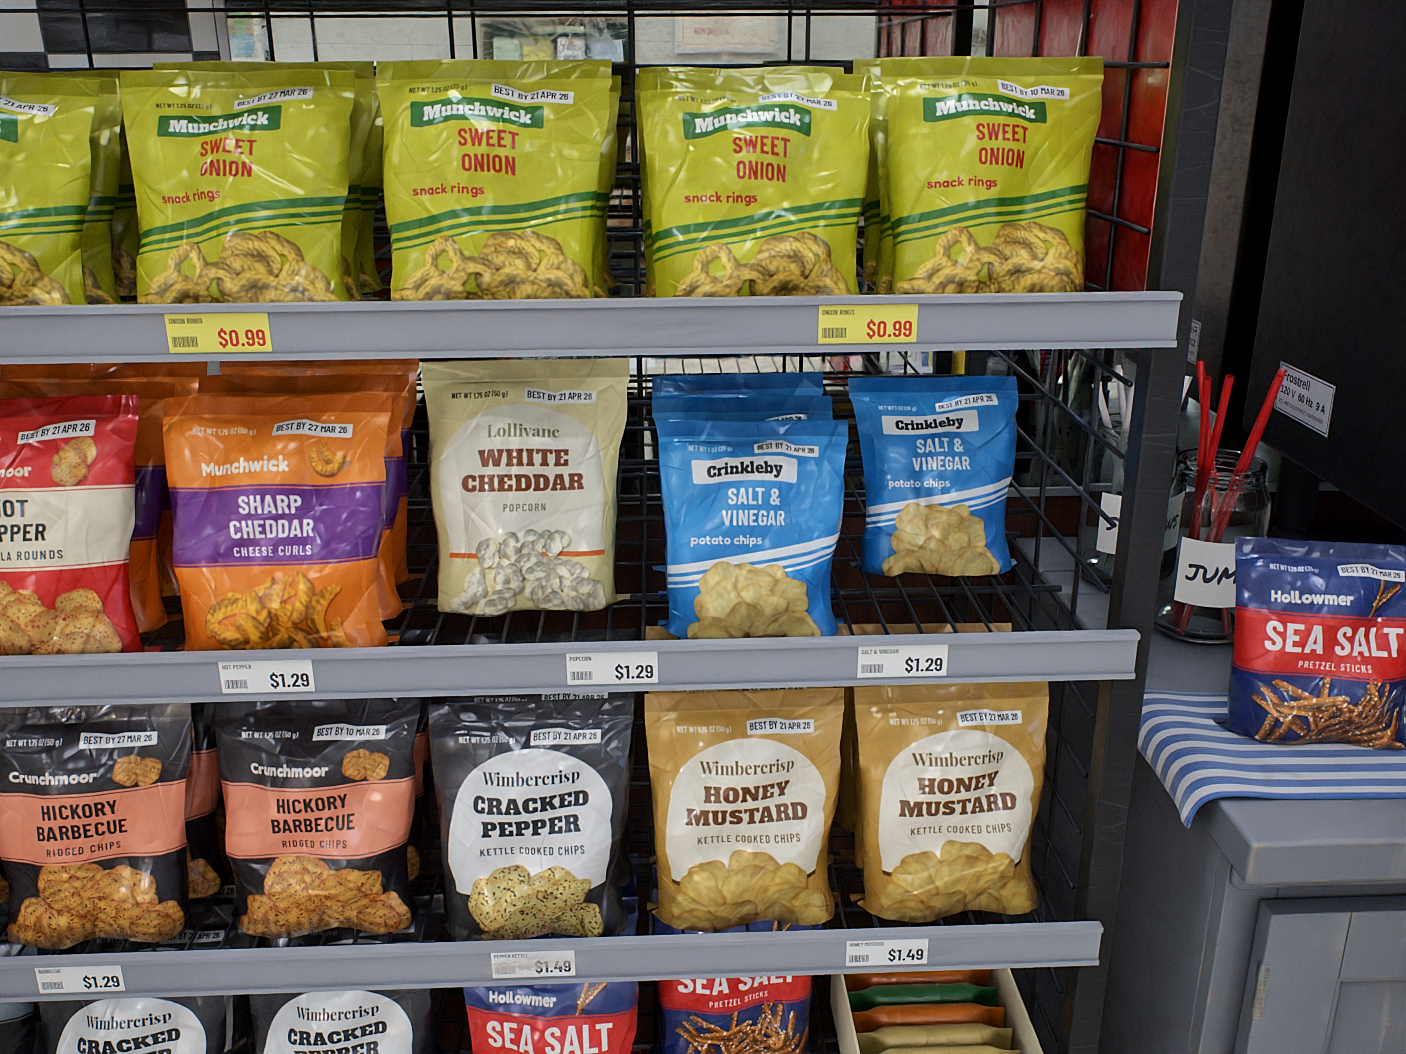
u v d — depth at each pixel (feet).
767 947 3.111
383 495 2.901
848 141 2.672
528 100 2.651
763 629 2.968
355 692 2.813
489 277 2.630
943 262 2.722
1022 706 3.244
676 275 2.643
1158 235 2.621
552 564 3.090
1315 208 4.020
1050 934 3.123
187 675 2.788
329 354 2.546
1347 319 3.847
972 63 2.758
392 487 3.069
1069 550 3.192
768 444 2.955
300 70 2.686
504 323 2.550
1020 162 2.719
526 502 3.059
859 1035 3.569
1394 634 3.246
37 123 2.609
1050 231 2.743
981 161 2.689
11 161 2.595
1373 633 3.257
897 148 2.724
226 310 2.507
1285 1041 3.151
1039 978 4.616
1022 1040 3.536
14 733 3.081
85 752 3.079
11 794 3.081
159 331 2.525
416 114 2.620
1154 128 2.672
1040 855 4.573
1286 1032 3.141
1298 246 4.130
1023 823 3.223
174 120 2.654
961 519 3.268
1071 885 3.235
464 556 3.085
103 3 4.016
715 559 2.934
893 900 3.228
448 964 3.086
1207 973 3.180
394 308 2.520
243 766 3.163
